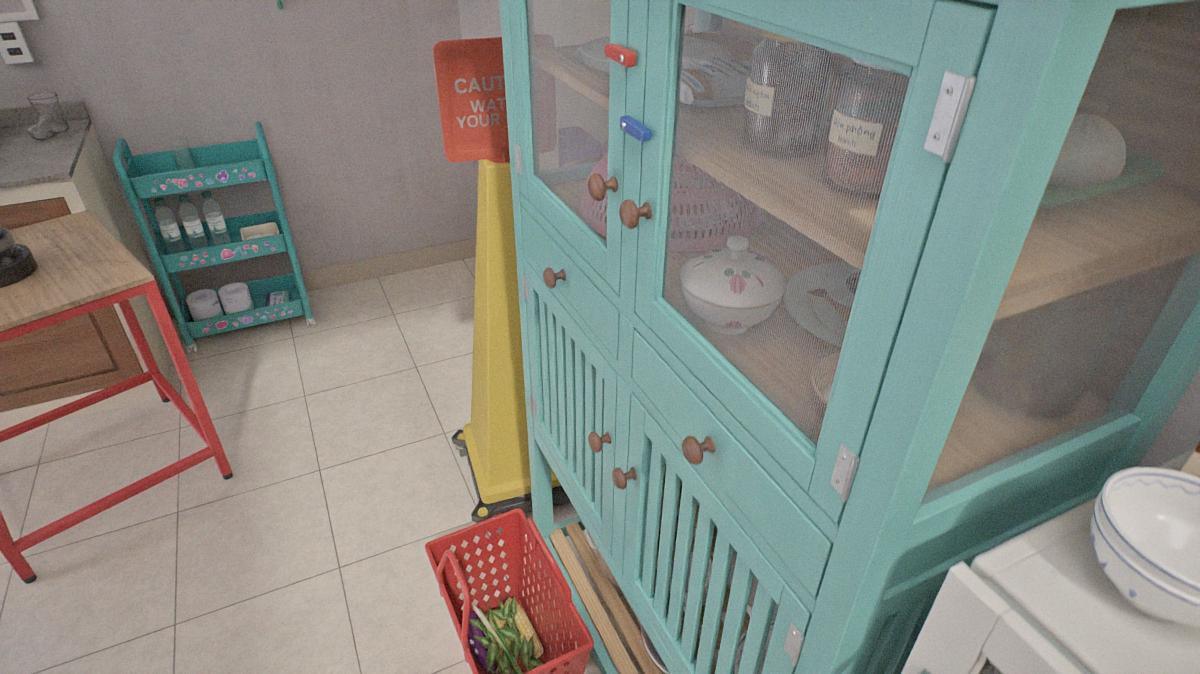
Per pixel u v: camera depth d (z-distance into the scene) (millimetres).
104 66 2365
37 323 1624
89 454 2247
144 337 2313
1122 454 746
